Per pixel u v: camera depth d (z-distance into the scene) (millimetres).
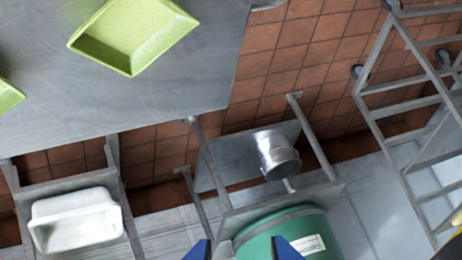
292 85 2379
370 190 2800
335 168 2861
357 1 2020
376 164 2897
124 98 565
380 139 2196
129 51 500
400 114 3017
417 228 2684
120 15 458
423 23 2293
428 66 1782
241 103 2369
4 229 2516
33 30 445
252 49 2075
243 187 2756
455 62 2436
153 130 2324
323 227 2125
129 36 483
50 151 2206
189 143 2509
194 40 524
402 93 2803
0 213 2493
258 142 2387
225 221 2067
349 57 2337
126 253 2513
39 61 478
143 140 2364
